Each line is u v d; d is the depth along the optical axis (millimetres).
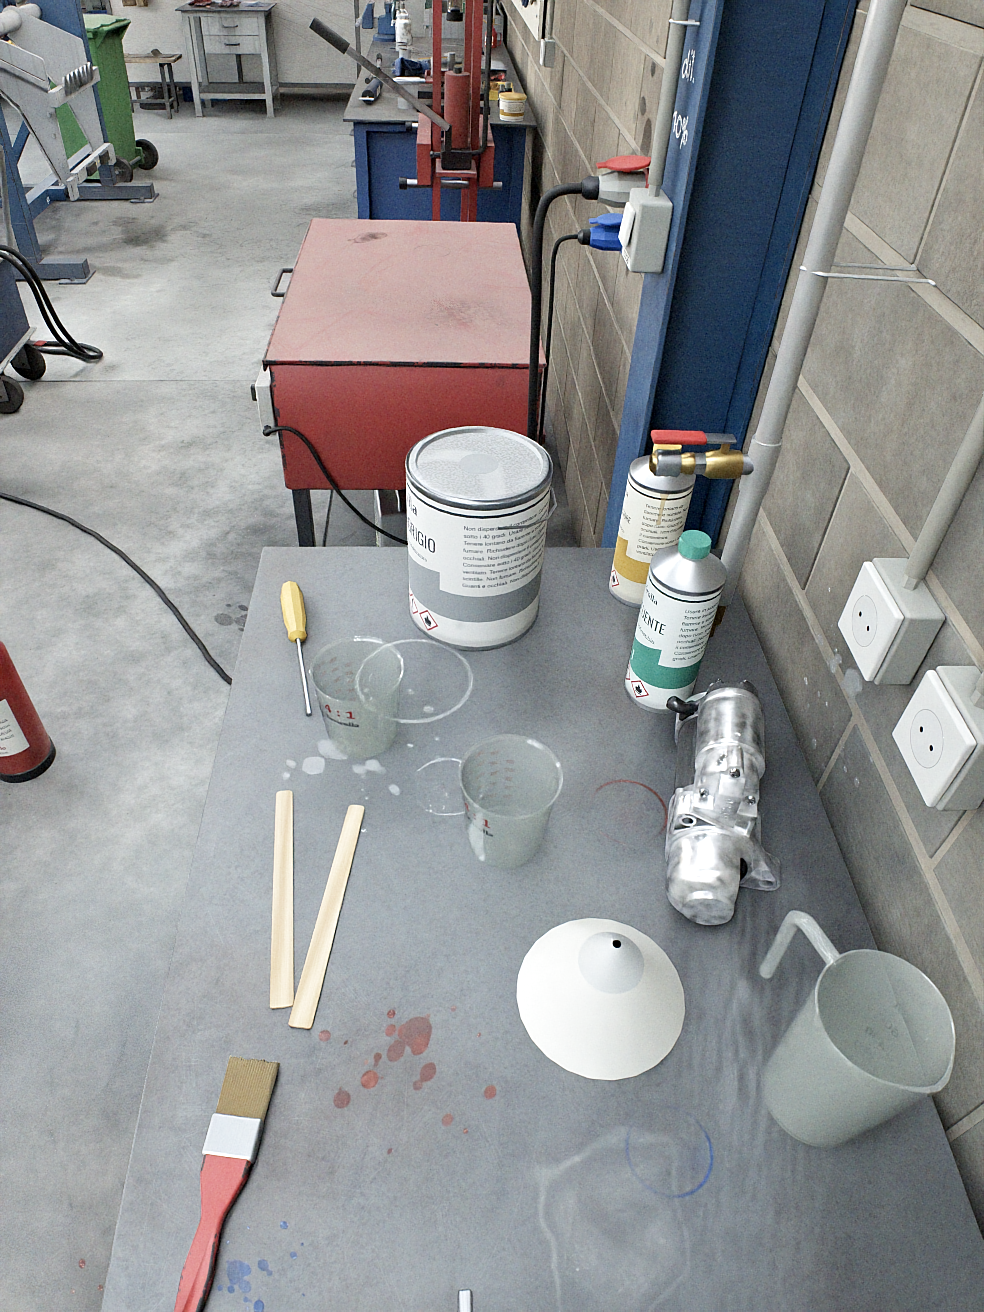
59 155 4224
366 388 1745
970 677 704
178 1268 622
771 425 875
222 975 794
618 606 1205
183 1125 697
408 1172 681
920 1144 709
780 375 839
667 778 988
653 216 1064
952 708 681
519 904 863
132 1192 657
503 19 5159
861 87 660
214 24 6530
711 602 944
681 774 911
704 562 933
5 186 2987
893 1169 694
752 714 843
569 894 874
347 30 7071
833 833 943
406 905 857
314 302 1901
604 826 936
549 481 1012
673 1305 620
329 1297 615
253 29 6575
